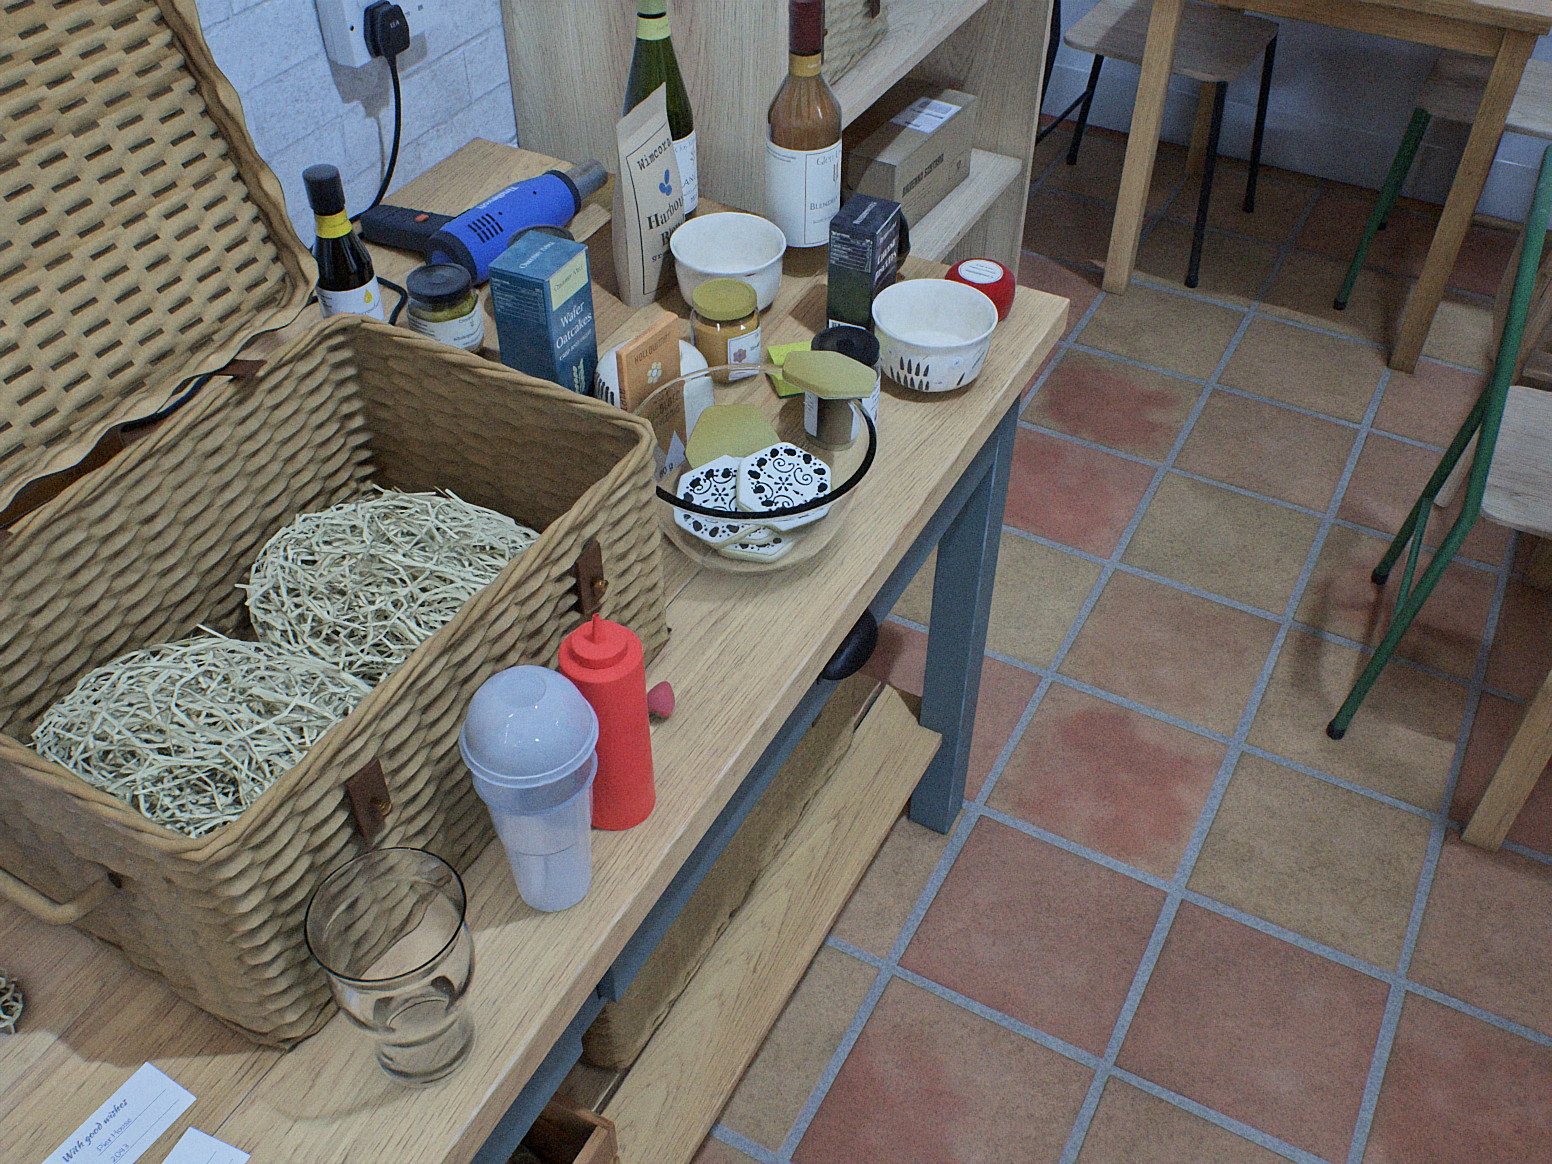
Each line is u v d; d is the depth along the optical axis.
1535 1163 1.749
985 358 1.407
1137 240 3.101
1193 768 2.195
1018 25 2.491
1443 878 2.050
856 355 1.303
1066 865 2.063
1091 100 3.471
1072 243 3.324
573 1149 1.420
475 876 1.010
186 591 1.109
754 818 1.698
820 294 1.562
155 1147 0.867
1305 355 2.999
